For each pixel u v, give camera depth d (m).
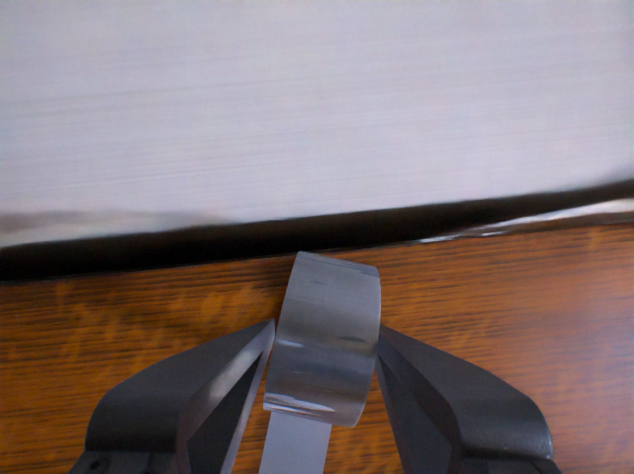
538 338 0.186
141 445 0.061
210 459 0.088
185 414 0.064
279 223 0.239
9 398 0.179
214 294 0.186
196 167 0.093
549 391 0.184
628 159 0.141
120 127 0.064
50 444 0.177
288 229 0.286
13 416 0.178
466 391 0.070
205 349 0.095
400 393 0.107
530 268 0.190
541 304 0.188
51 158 0.076
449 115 0.075
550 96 0.070
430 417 0.075
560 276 0.190
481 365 0.185
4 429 0.178
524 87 0.065
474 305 0.188
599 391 0.184
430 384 0.075
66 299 0.184
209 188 0.118
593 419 0.183
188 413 0.065
